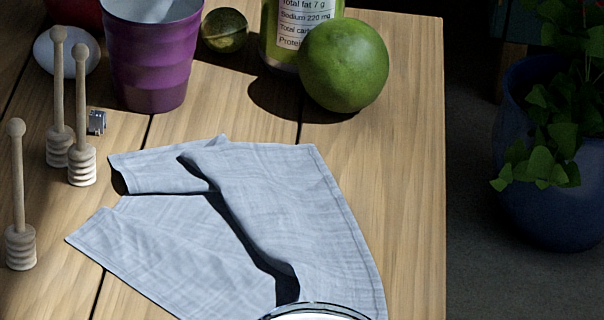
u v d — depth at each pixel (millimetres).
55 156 1015
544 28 2098
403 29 1167
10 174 1015
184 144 1036
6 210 981
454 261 2108
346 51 1013
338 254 930
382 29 1167
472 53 2592
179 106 1079
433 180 995
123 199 985
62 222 969
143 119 1066
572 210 2013
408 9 2729
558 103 1930
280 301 892
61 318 891
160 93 1056
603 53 2037
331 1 1055
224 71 1118
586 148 1945
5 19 1195
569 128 1885
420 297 895
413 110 1068
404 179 997
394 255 929
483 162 2311
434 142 1033
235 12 1115
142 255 933
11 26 1185
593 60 2076
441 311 884
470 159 2319
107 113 1074
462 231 2166
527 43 2358
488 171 2290
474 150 2339
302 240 936
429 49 1140
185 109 1076
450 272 2088
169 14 1080
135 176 988
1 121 1071
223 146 1020
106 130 1056
